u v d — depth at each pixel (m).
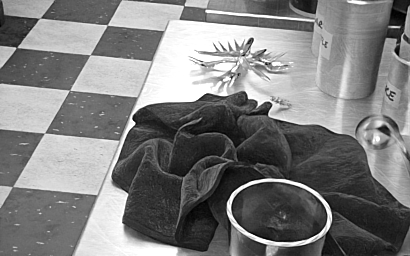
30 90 2.699
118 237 0.681
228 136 0.797
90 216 0.707
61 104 2.625
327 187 0.756
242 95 0.872
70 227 2.050
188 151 0.755
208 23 1.115
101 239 0.678
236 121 0.848
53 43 3.045
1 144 2.387
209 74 0.972
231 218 0.573
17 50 2.971
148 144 0.735
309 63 1.015
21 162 2.306
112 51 3.013
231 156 0.738
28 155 2.341
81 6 3.394
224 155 0.736
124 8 3.404
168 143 0.793
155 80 0.949
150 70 0.973
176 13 3.389
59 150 2.374
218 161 0.719
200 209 0.710
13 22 3.198
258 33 1.093
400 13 1.177
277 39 1.078
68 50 2.998
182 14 3.382
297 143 0.807
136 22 3.276
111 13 3.346
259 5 1.187
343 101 0.927
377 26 0.882
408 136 0.862
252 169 0.676
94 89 2.732
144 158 0.715
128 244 0.674
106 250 0.666
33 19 3.237
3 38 3.057
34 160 2.319
